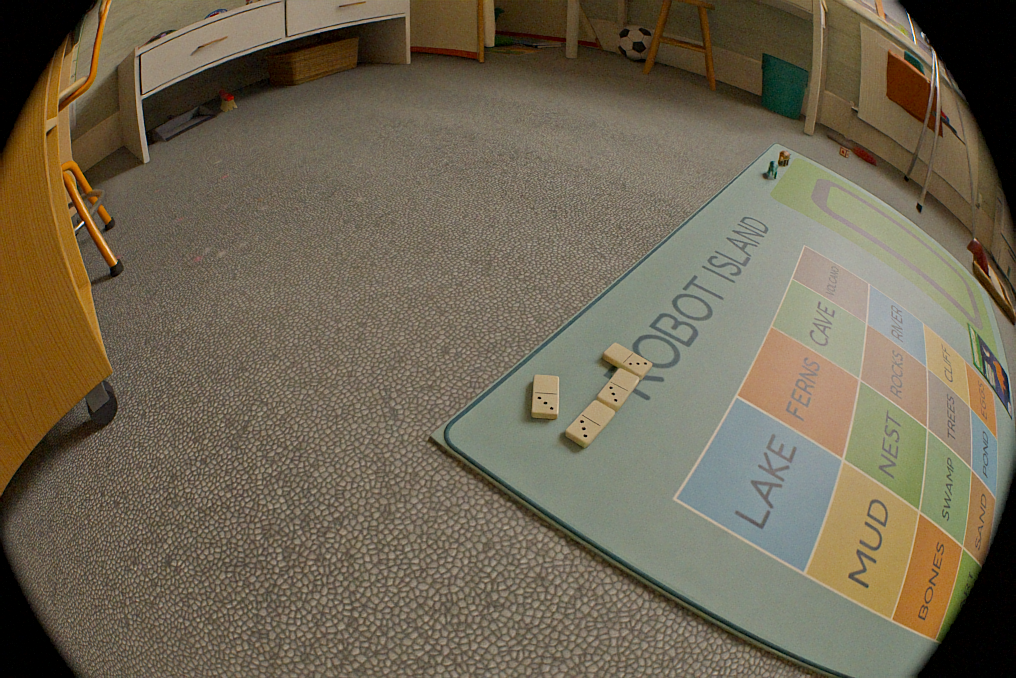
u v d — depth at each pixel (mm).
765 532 353
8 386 250
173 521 349
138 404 448
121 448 400
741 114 1462
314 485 396
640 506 382
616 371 496
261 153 1024
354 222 728
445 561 352
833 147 1401
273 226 732
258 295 594
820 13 1042
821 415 446
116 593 274
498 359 513
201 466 399
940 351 528
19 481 315
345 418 452
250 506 374
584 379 488
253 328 546
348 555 350
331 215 749
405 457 423
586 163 915
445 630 309
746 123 1361
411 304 578
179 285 619
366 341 531
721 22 1822
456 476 410
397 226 715
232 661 263
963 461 358
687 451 422
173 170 1036
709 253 674
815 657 250
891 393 465
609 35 2293
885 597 269
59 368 325
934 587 243
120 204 919
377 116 1177
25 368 275
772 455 413
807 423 439
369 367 502
